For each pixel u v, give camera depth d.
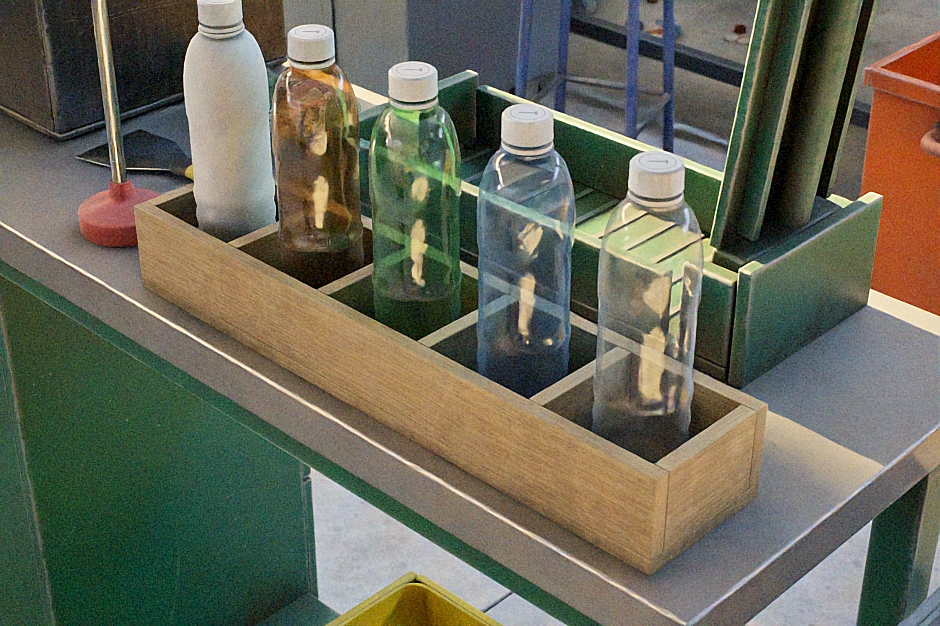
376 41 3.296
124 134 1.534
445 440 1.069
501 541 1.034
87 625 1.716
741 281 1.112
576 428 0.983
